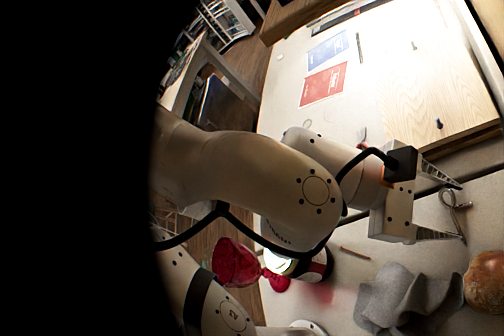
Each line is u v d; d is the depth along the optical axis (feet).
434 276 1.595
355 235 1.719
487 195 1.723
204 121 4.116
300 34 2.568
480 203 1.711
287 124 2.108
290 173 0.752
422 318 1.506
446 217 1.703
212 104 4.421
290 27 0.630
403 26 2.262
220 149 0.620
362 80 2.145
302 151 0.970
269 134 2.106
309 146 0.996
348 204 1.178
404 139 1.692
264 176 0.684
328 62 2.295
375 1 2.519
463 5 1.959
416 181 1.797
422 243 1.665
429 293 1.530
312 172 0.813
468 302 1.413
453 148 1.797
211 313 0.624
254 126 6.184
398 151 1.121
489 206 1.700
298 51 2.451
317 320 1.550
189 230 0.508
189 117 3.877
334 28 2.482
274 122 2.144
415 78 1.844
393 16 2.337
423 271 1.610
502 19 1.447
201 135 0.643
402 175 1.078
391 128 1.729
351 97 2.098
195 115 3.992
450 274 1.591
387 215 1.247
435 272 1.602
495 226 1.658
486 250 1.618
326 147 1.055
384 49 2.187
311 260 1.404
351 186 1.124
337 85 2.160
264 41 0.620
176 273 0.549
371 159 1.210
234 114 5.265
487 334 1.461
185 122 0.612
